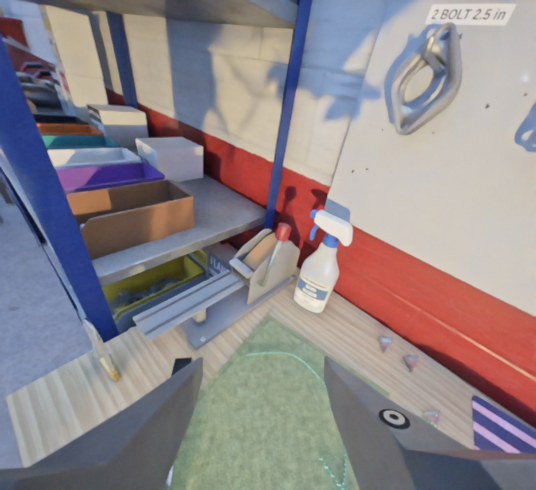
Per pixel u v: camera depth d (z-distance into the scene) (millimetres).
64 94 1111
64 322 1380
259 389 427
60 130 807
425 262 492
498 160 356
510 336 441
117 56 965
